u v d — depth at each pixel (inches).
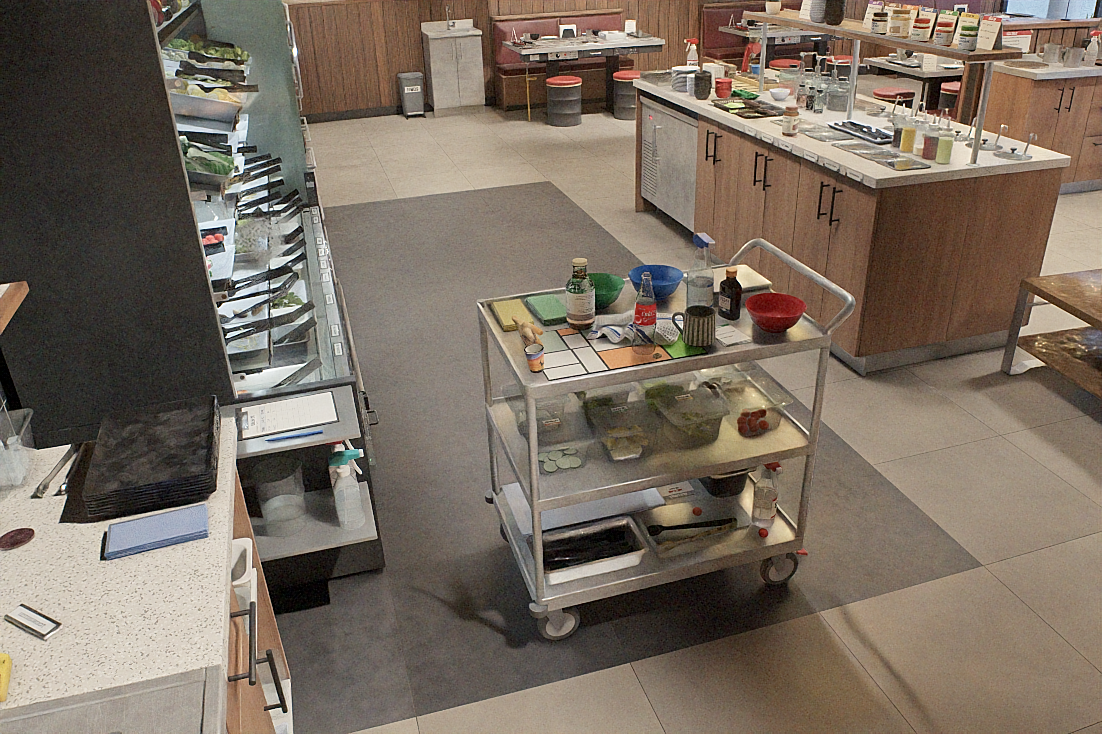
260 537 91.86
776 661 92.17
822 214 146.28
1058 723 82.92
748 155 169.05
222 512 60.81
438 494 121.77
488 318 92.39
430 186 264.27
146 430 67.56
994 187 138.03
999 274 146.78
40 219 77.90
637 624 97.97
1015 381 144.36
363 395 114.05
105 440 66.02
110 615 51.71
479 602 102.09
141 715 45.14
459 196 253.38
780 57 388.55
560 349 86.23
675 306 94.88
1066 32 234.69
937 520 112.30
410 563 108.76
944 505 115.06
